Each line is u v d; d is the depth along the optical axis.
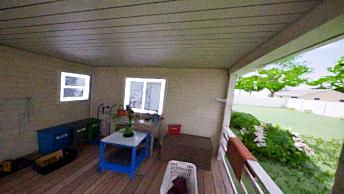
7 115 1.712
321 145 3.383
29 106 1.918
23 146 1.914
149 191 1.427
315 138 4.005
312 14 0.586
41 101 2.062
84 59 2.252
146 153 2.074
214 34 0.946
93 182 1.505
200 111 2.369
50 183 1.449
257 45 1.102
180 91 2.444
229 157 1.487
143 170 1.782
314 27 0.566
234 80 2.061
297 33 0.666
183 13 0.712
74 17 0.832
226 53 1.383
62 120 2.433
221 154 2.108
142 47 1.364
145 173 1.722
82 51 1.698
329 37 1.042
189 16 0.737
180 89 2.445
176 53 1.510
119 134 1.874
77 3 0.684
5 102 1.676
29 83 1.890
